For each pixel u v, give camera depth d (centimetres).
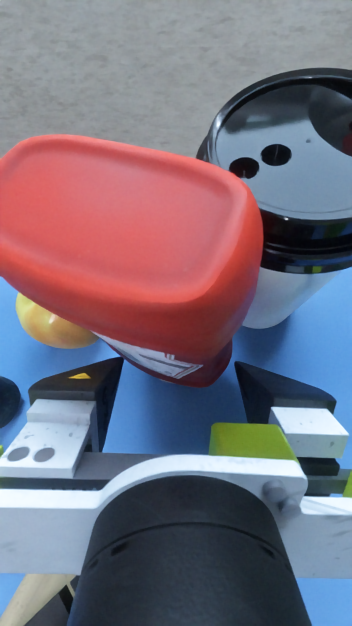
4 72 46.2
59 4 37.1
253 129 10.6
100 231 6.3
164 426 20.1
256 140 10.4
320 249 9.5
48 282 6.0
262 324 20.2
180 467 6.9
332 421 9.8
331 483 9.7
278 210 9.0
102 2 36.2
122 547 5.7
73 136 7.4
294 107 10.7
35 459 8.1
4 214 6.9
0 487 8.1
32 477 8.0
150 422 20.3
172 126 50.3
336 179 9.3
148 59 41.2
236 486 6.9
